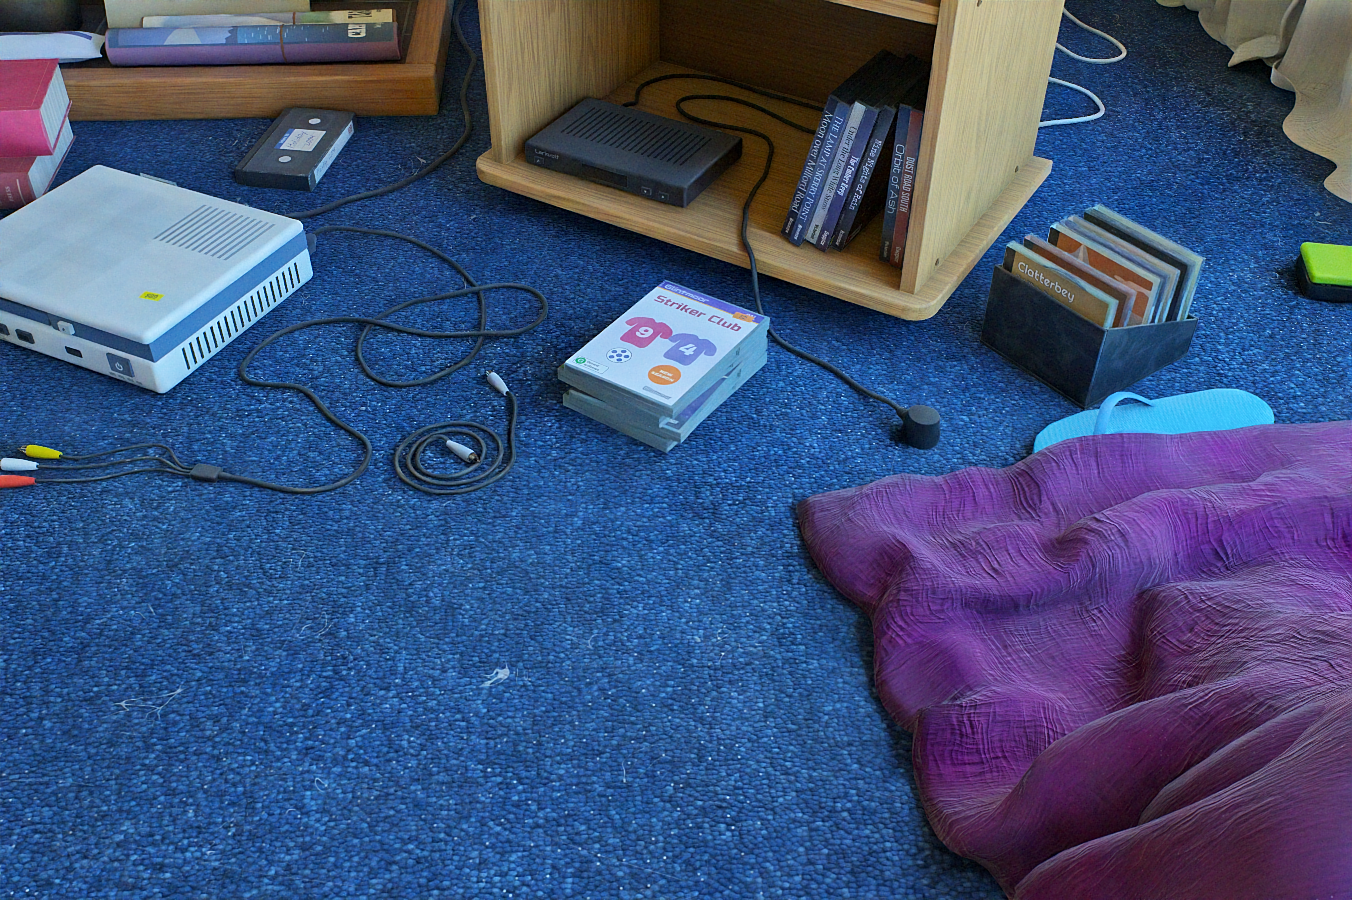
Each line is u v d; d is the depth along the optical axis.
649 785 1.016
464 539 1.223
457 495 1.269
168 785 1.014
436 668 1.104
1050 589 1.112
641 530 1.234
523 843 0.976
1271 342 1.473
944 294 1.427
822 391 1.399
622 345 1.362
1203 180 1.755
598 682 1.093
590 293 1.540
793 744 1.047
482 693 1.084
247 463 1.303
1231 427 1.335
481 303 1.514
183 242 1.461
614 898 0.943
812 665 1.109
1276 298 1.540
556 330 1.482
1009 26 1.377
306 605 1.158
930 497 1.247
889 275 1.450
